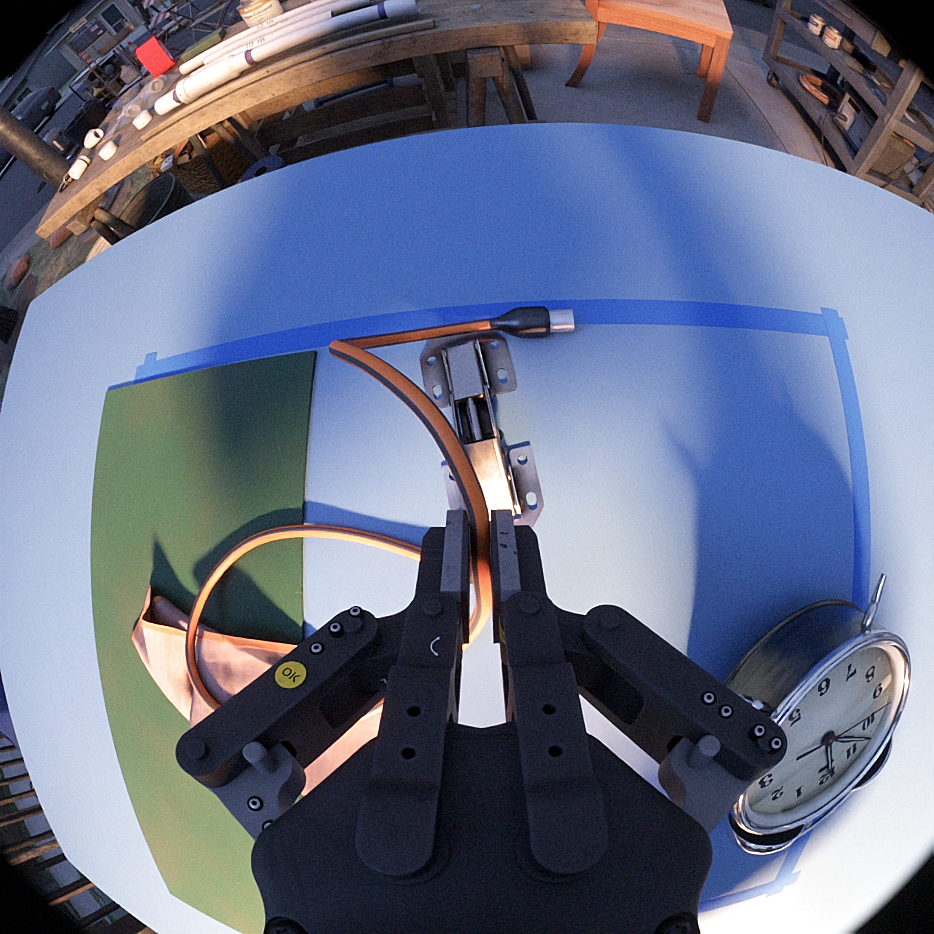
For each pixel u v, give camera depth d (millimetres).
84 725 239
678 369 209
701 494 198
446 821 58
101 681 237
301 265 258
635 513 203
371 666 96
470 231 241
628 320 217
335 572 222
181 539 238
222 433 244
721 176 223
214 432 245
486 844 54
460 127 869
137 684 230
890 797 128
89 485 267
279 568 224
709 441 201
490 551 144
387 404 231
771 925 122
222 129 779
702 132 1066
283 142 1176
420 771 62
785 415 195
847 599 172
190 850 203
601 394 214
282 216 271
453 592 108
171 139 405
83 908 944
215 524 235
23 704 262
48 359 314
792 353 199
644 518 201
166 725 222
